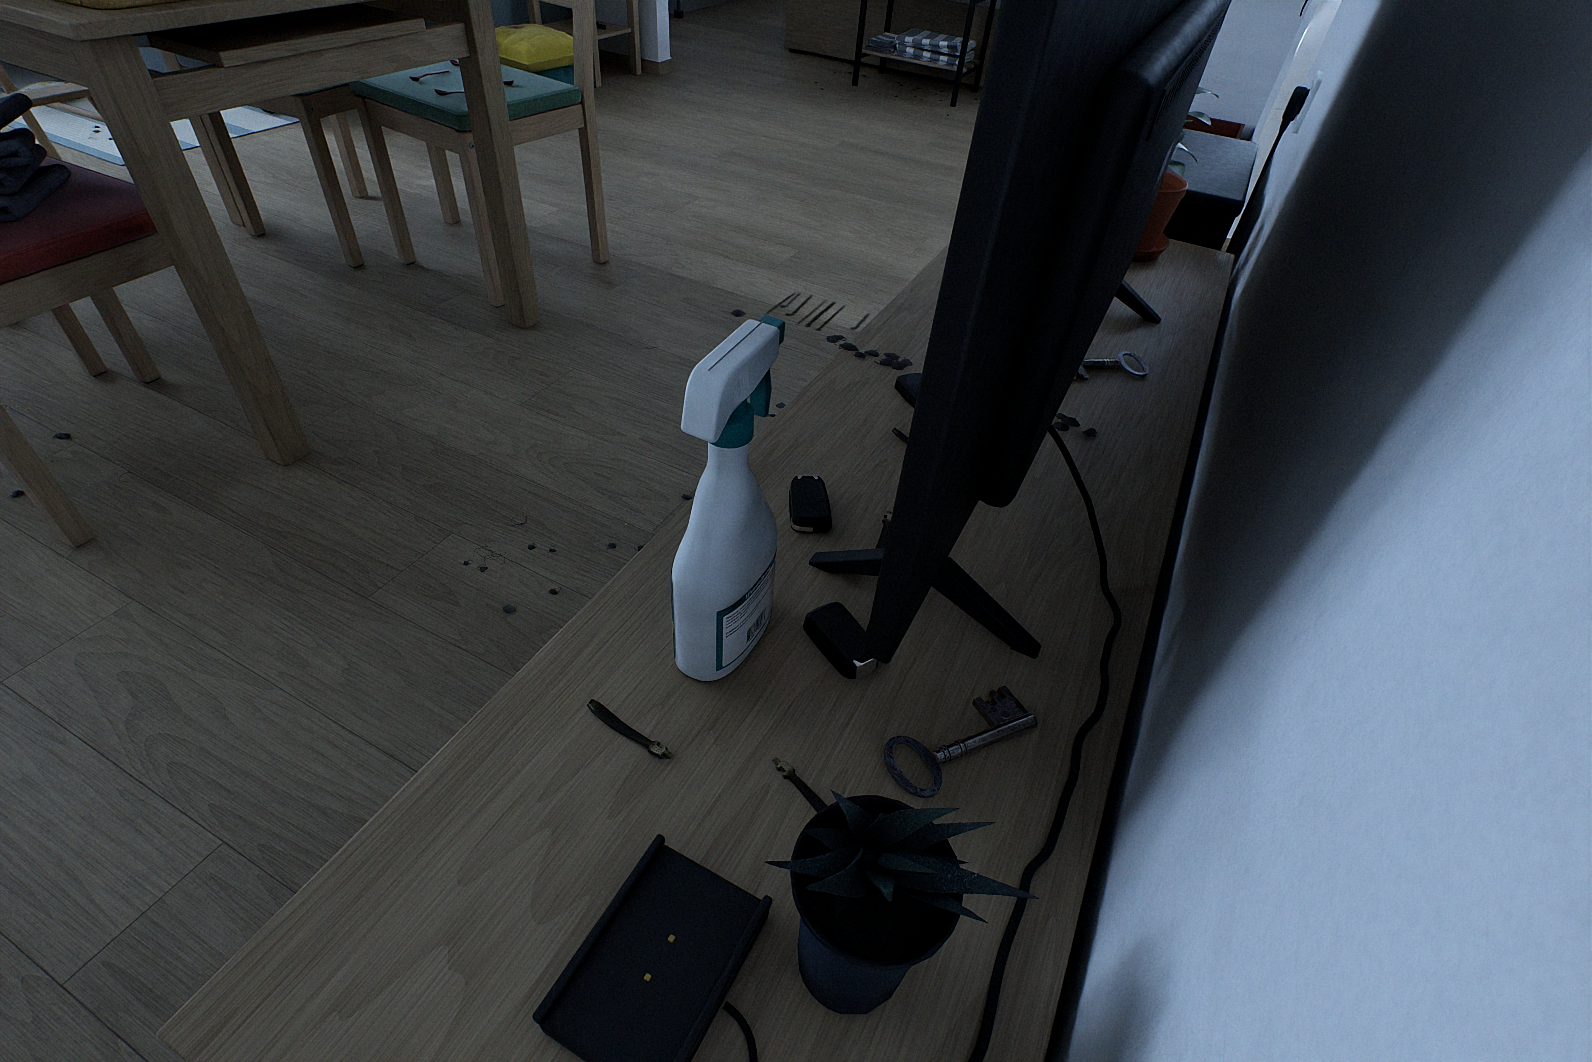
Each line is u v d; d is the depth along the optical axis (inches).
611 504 59.79
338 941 18.24
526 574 53.83
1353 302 19.75
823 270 93.35
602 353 75.86
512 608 51.32
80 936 35.52
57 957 34.84
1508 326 10.94
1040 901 20.10
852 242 100.16
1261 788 12.97
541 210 100.51
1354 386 16.84
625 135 125.25
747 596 22.82
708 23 194.26
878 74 167.84
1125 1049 14.30
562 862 19.95
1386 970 7.91
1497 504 9.37
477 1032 17.11
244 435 62.70
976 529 30.64
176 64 79.41
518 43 127.87
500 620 50.71
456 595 51.99
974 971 18.75
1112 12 16.20
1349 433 15.89
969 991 18.42
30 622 47.94
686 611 22.16
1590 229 9.82
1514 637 8.04
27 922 35.78
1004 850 21.04
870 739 23.28
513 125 73.52
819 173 118.60
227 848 38.86
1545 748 6.98
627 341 77.87
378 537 55.42
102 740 42.60
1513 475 9.28
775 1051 17.25
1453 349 12.48
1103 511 32.04
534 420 67.01
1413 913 7.85
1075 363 29.11
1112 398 38.63
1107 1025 15.86
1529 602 8.03
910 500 18.54
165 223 47.80
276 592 51.07
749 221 102.81
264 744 43.11
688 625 22.53
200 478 58.60
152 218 48.16
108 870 37.69
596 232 87.76
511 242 72.28
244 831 39.53
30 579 50.40
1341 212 25.94
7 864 37.56
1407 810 8.66
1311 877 10.15
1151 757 21.37
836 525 30.22
